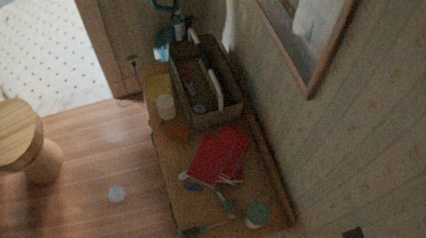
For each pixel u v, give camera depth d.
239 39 1.297
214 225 1.105
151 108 1.360
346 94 0.641
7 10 2.901
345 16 0.533
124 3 1.615
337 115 0.701
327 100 0.731
